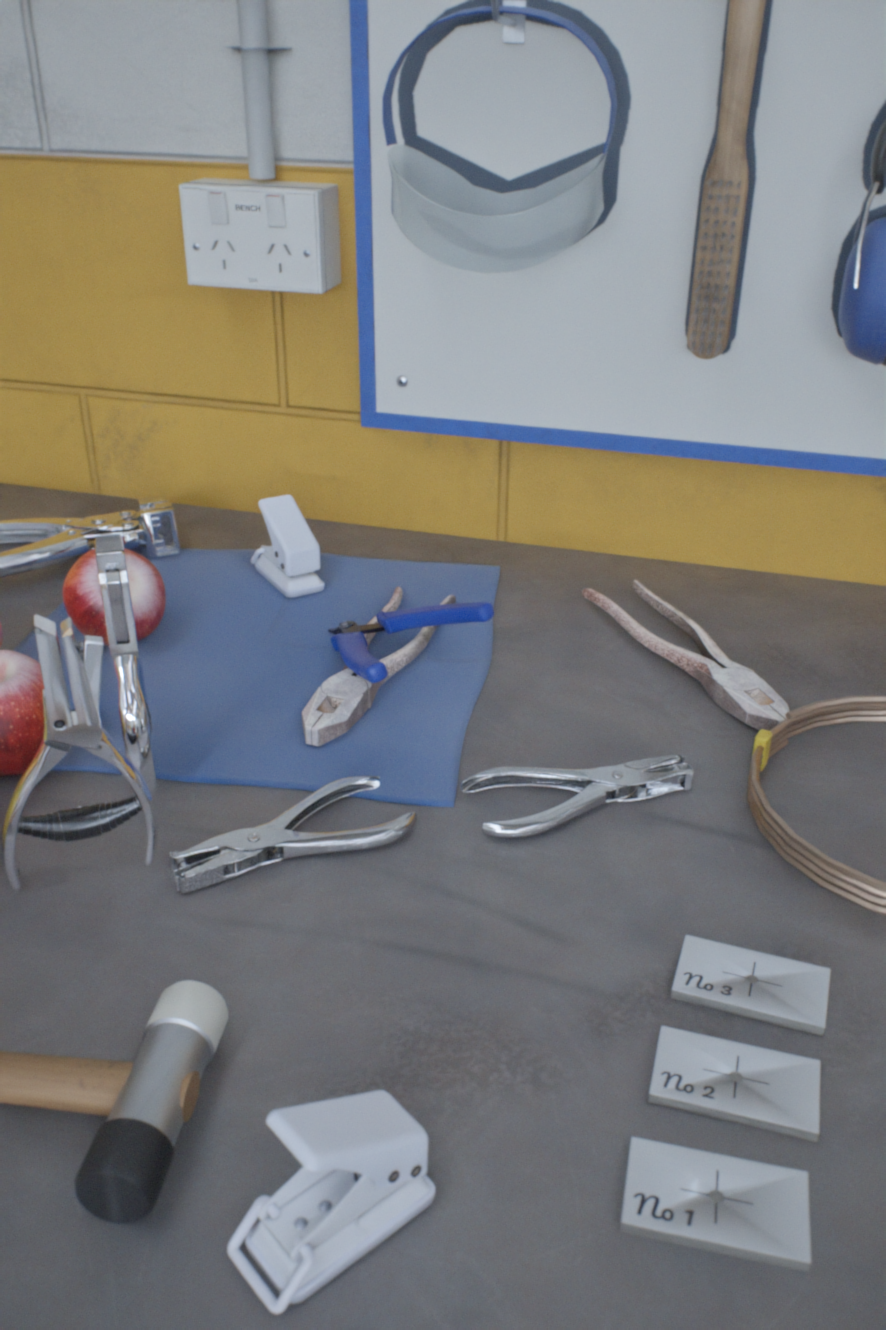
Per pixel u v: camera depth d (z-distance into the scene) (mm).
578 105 830
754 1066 508
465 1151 476
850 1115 493
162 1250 437
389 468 1024
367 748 734
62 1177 464
